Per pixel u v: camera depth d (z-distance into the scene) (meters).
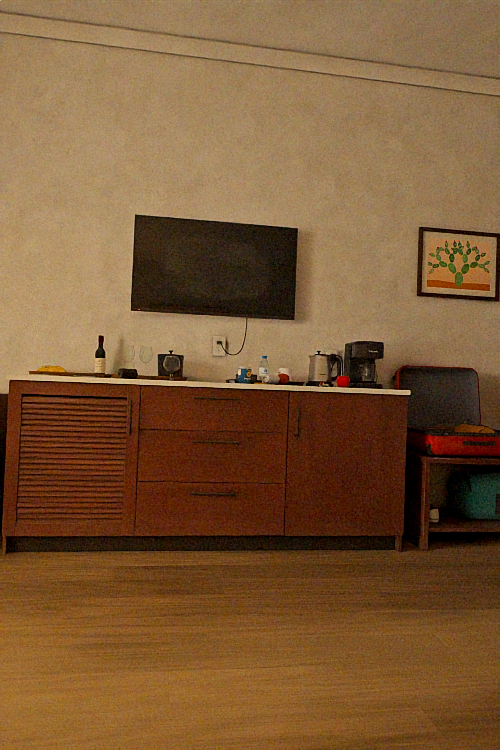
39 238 3.013
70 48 3.052
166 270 3.040
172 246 3.047
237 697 1.394
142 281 3.019
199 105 3.156
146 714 1.307
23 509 2.459
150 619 1.837
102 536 2.561
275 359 3.202
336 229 3.269
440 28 2.932
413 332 3.333
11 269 2.989
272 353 3.200
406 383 3.293
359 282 3.286
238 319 3.173
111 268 3.069
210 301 3.074
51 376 2.465
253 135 3.201
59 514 2.484
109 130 3.077
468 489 2.996
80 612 1.871
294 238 3.152
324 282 3.253
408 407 3.270
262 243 3.123
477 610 2.025
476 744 1.242
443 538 3.032
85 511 2.495
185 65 3.147
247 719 1.302
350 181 3.286
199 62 3.159
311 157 3.252
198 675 1.492
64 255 3.031
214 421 2.586
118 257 3.075
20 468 2.465
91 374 2.740
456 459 2.775
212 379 3.145
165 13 2.898
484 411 3.396
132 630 1.750
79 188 3.048
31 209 3.009
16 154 3.001
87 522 2.496
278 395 2.634
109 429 2.519
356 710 1.357
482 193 3.414
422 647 1.710
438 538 3.028
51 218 3.024
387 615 1.947
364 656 1.637
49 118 3.029
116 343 3.067
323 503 2.660
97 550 2.557
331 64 3.241
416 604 2.060
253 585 2.193
